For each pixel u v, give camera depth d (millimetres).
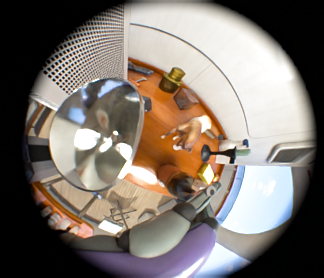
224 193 940
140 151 207
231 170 1185
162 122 249
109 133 80
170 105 273
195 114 334
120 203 663
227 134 446
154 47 100
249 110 161
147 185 199
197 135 106
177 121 277
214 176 320
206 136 353
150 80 244
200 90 295
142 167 203
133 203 784
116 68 65
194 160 296
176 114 280
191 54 110
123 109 52
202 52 80
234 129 354
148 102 174
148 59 181
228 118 329
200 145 322
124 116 55
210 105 349
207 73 173
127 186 828
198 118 170
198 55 103
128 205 725
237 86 126
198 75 211
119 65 64
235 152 165
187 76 246
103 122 60
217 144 411
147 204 896
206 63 125
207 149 317
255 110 127
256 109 119
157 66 230
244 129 276
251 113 160
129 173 181
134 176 186
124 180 829
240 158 530
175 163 254
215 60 88
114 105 50
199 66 157
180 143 112
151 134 228
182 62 170
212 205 937
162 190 219
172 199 1113
